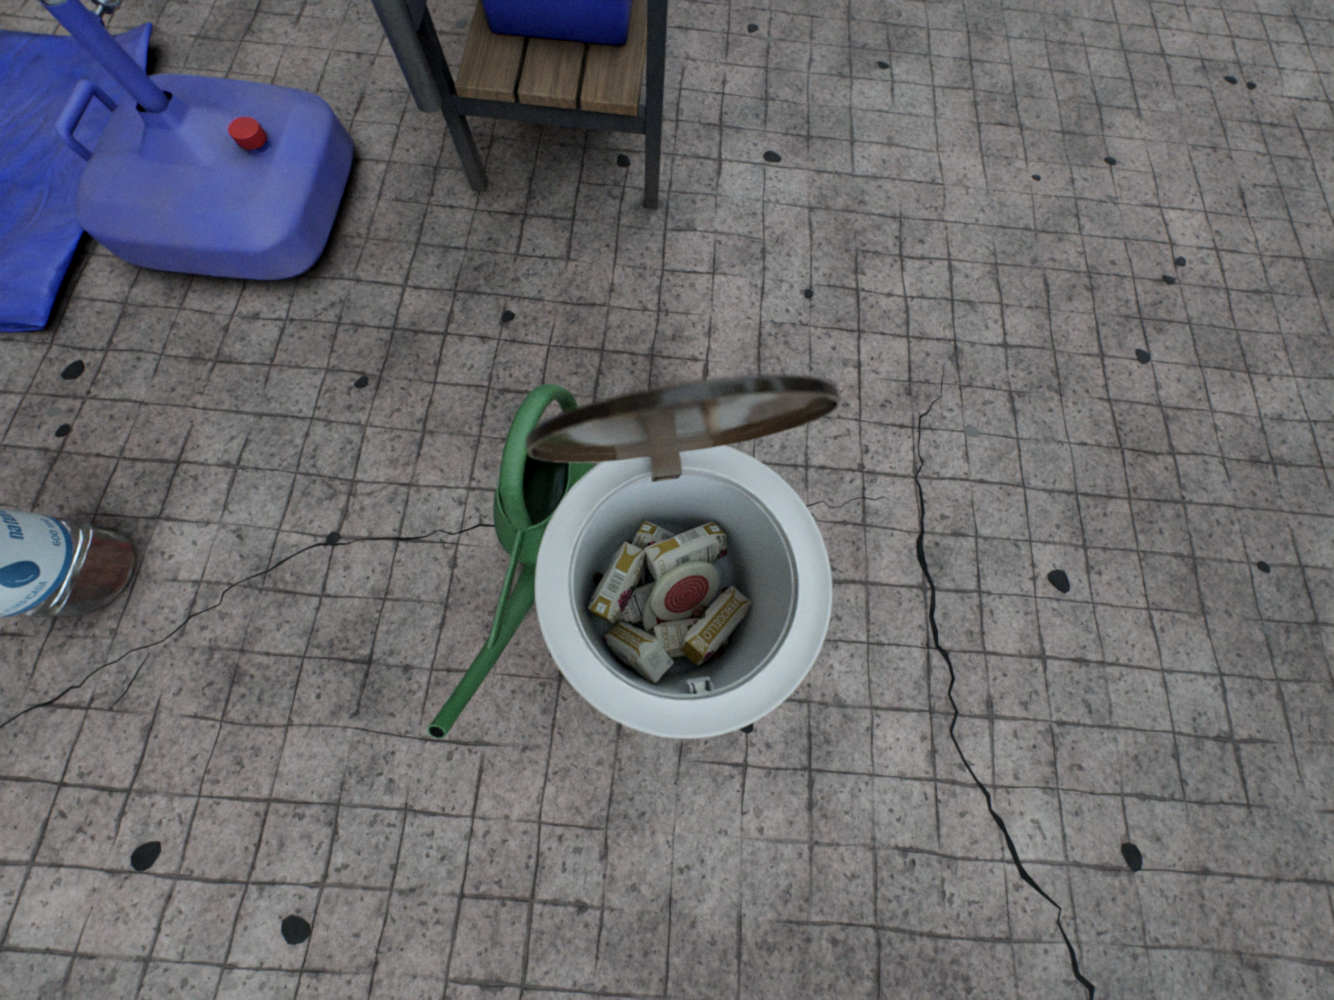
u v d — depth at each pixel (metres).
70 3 0.574
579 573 0.500
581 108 0.722
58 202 0.824
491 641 0.513
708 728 0.302
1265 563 0.763
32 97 0.893
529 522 0.516
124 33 0.921
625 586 0.523
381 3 0.562
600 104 0.714
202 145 0.720
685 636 0.495
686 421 0.238
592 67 0.726
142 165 0.721
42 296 0.764
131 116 0.749
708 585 0.538
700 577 0.521
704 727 0.302
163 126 0.699
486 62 0.720
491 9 0.703
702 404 0.167
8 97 0.891
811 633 0.322
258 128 0.719
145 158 0.722
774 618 0.433
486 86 0.707
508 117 0.749
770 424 0.298
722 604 0.512
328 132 0.803
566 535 0.334
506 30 0.728
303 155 0.771
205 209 0.713
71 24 0.586
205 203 0.715
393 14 0.573
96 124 0.861
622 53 0.737
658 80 0.679
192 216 0.714
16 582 0.559
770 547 0.441
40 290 0.764
